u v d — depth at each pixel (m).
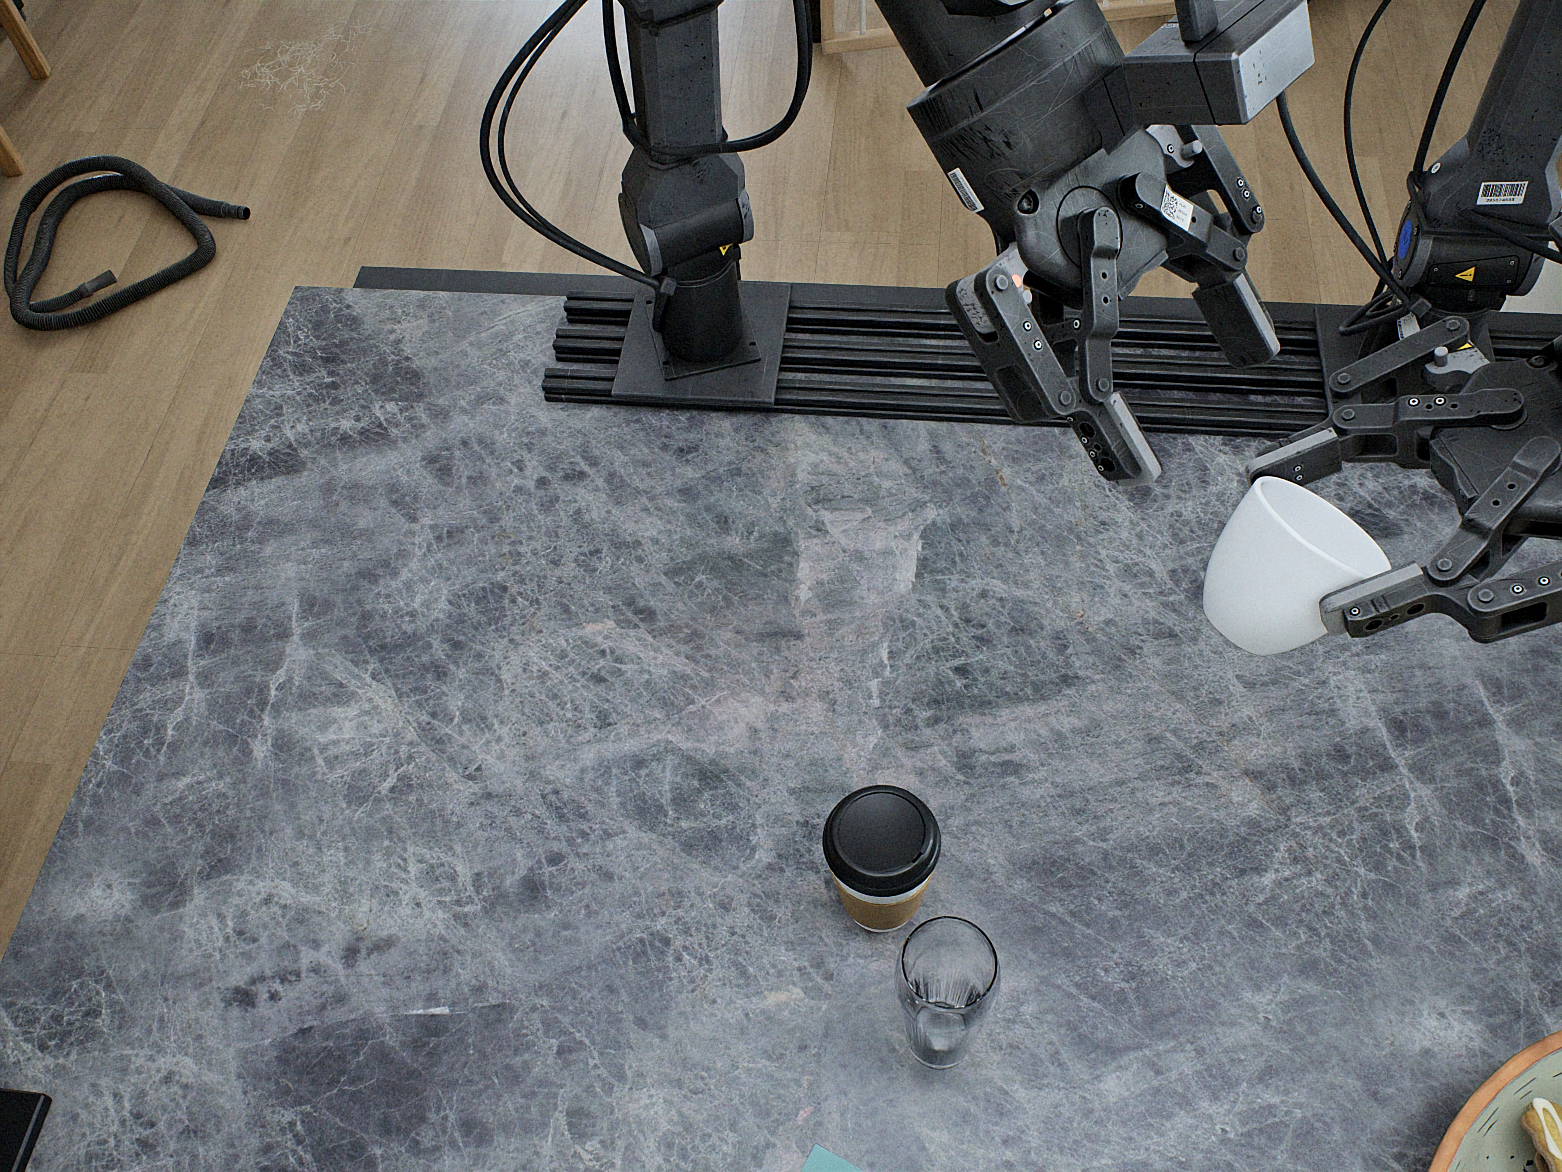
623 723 0.928
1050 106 0.464
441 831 0.892
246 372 2.117
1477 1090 0.699
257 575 1.018
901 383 1.084
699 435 1.067
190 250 2.285
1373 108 2.302
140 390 2.110
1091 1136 0.763
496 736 0.929
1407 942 0.812
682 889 0.859
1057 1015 0.801
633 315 1.108
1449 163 0.880
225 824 0.904
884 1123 0.774
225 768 0.928
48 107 2.535
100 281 2.213
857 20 2.527
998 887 0.847
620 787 0.902
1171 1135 0.761
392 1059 0.811
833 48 2.407
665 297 1.005
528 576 1.002
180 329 2.180
